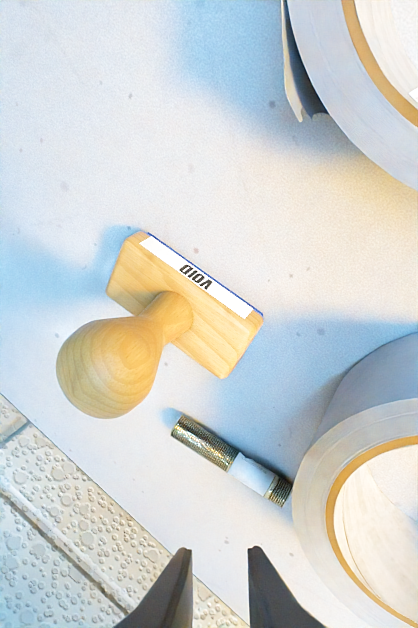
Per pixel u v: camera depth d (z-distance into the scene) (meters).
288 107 0.178
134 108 0.202
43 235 0.250
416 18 0.152
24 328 0.283
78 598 0.294
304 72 0.145
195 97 0.190
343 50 0.123
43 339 0.280
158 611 0.085
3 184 0.247
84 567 0.306
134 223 0.225
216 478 0.268
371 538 0.207
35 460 0.330
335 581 0.197
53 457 0.337
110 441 0.292
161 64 0.191
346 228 0.187
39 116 0.223
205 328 0.210
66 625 0.282
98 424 0.290
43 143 0.228
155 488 0.292
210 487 0.273
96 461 0.305
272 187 0.192
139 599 0.310
